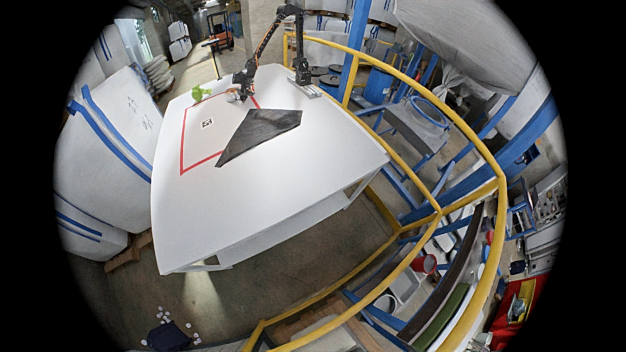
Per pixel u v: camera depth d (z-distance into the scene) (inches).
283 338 26.49
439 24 12.90
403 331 9.66
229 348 20.29
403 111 49.39
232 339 25.67
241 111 31.57
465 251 13.48
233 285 37.44
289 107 32.87
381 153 27.77
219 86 39.24
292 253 45.16
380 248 45.53
